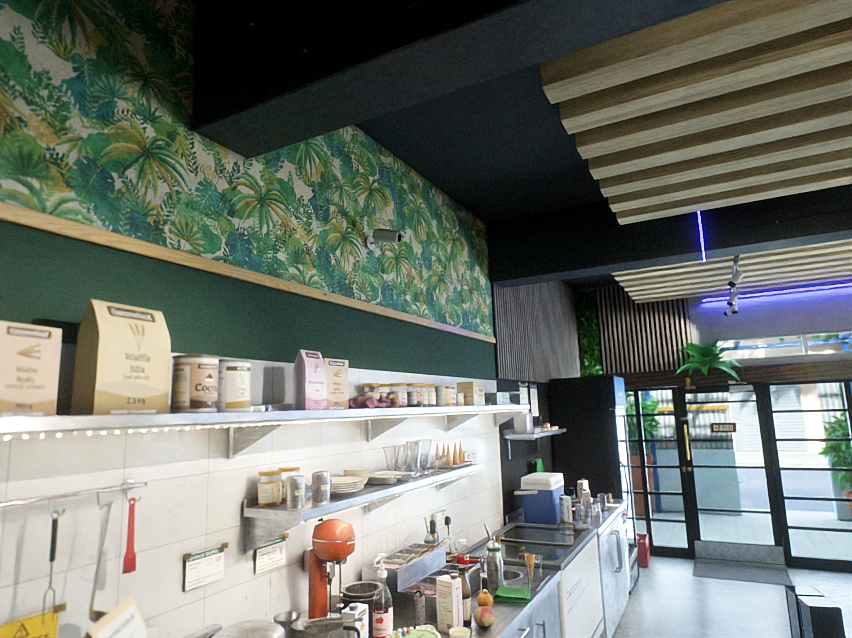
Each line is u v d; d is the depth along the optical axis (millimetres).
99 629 1143
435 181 3646
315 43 1704
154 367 1510
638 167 2775
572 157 3363
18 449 1363
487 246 4503
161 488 1695
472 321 4051
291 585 2142
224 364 1735
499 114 2840
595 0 1381
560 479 4344
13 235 1404
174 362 1596
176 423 1451
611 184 3013
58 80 1546
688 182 3095
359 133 2932
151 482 1668
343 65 1637
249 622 1634
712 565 5918
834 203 3420
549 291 6051
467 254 4101
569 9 1410
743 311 6270
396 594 2381
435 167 3435
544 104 2761
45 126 1502
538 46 1550
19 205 1423
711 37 1796
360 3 1636
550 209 4241
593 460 5300
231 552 1904
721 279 5529
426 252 3495
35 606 1360
